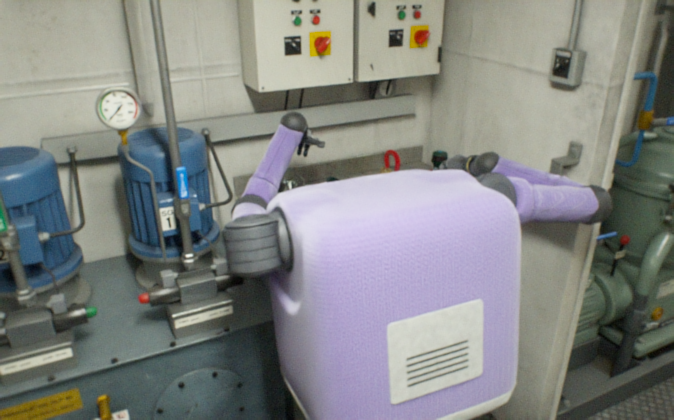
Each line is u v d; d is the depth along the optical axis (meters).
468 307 0.942
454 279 0.919
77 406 1.244
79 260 1.402
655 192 1.911
